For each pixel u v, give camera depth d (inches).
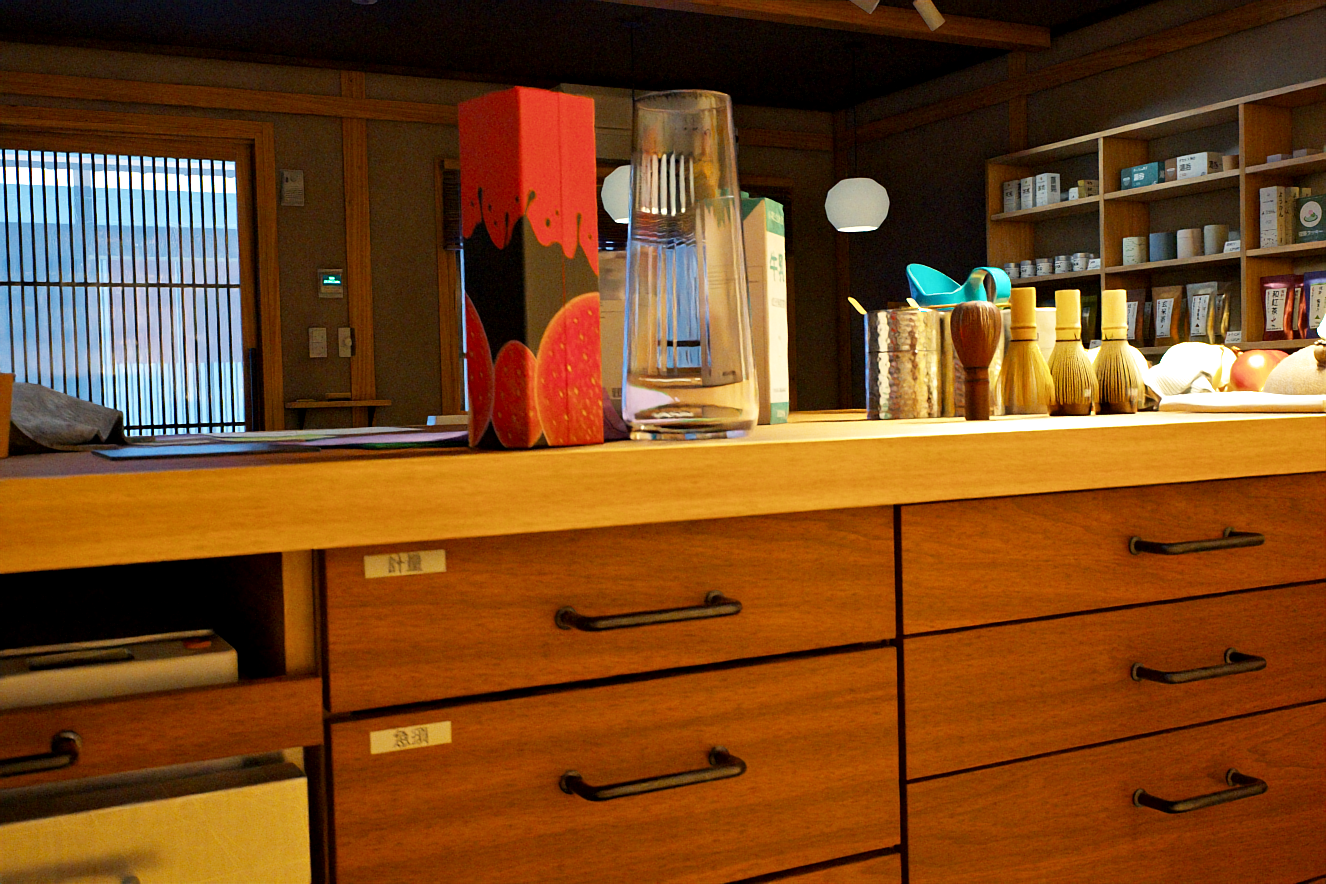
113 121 199.83
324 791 32.05
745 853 36.58
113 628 33.51
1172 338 179.20
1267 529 45.99
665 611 33.66
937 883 39.65
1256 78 175.39
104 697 29.60
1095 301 195.44
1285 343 162.35
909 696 39.05
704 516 34.04
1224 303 175.06
